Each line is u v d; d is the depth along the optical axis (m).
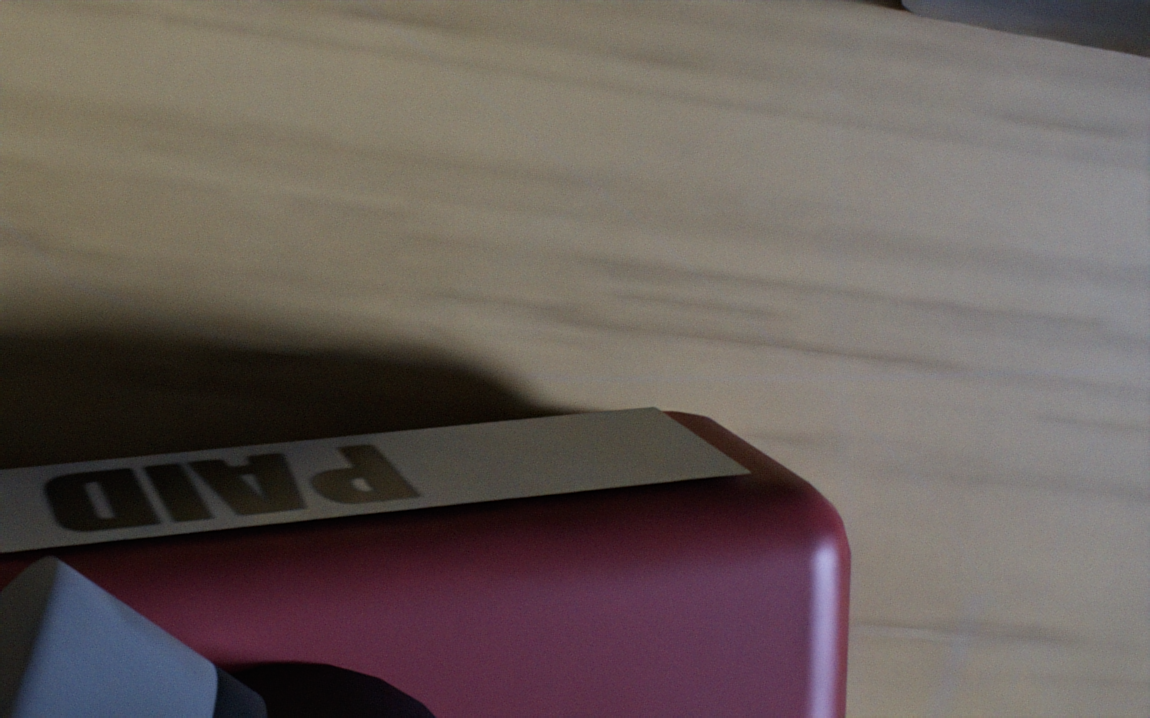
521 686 0.081
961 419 0.105
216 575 0.078
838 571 0.084
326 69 0.093
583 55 0.096
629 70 0.097
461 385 0.098
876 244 0.102
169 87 0.091
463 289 0.097
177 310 0.094
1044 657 0.110
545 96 0.096
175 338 0.094
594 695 0.082
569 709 0.081
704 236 0.099
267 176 0.093
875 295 0.102
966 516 0.107
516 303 0.098
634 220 0.098
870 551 0.106
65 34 0.090
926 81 0.101
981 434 0.106
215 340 0.095
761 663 0.083
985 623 0.108
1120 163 0.104
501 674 0.080
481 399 0.098
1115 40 0.083
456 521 0.081
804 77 0.099
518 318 0.098
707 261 0.100
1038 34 0.089
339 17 0.093
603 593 0.081
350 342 0.096
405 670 0.079
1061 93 0.103
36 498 0.083
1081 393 0.107
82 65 0.090
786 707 0.084
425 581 0.079
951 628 0.108
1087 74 0.103
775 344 0.102
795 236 0.101
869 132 0.100
